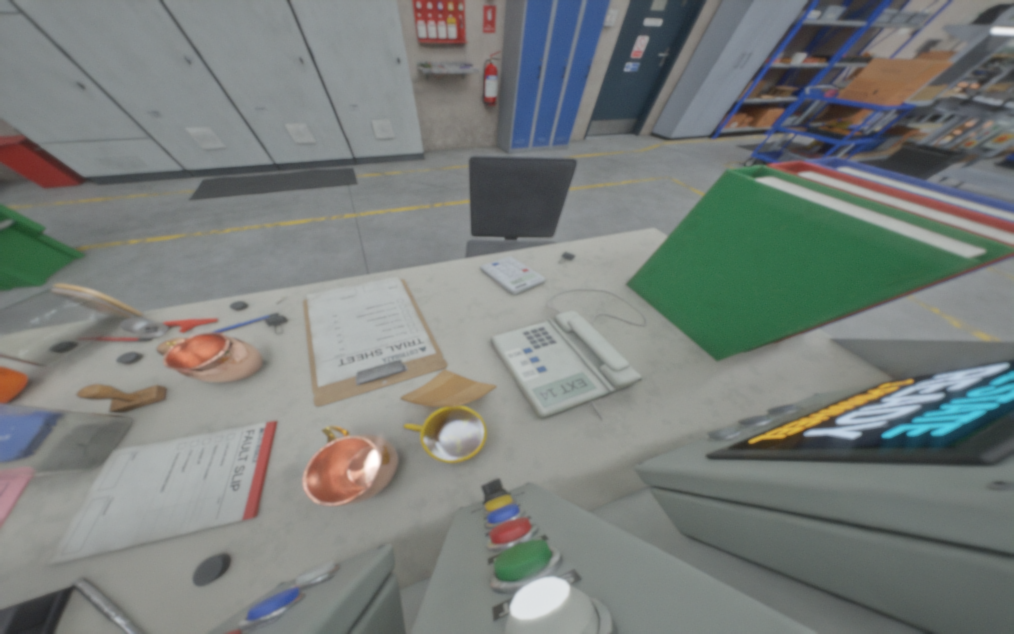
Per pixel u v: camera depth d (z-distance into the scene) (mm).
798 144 4082
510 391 454
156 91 2159
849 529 109
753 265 397
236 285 1675
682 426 421
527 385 429
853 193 341
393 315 561
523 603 64
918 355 455
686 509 197
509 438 403
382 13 2143
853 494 102
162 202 2387
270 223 2186
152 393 419
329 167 3039
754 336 430
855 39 3419
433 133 3353
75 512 332
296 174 2868
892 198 352
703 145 3959
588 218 2366
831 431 153
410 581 297
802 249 343
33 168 2379
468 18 2560
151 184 2632
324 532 324
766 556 148
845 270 315
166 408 421
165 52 2004
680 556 190
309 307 571
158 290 1629
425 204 2476
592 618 60
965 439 99
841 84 2814
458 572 117
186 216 2231
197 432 398
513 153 3505
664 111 3940
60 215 2196
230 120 2437
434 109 3131
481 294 615
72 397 430
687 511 196
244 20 1981
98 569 298
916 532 91
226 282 1692
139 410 418
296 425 408
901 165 2400
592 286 643
